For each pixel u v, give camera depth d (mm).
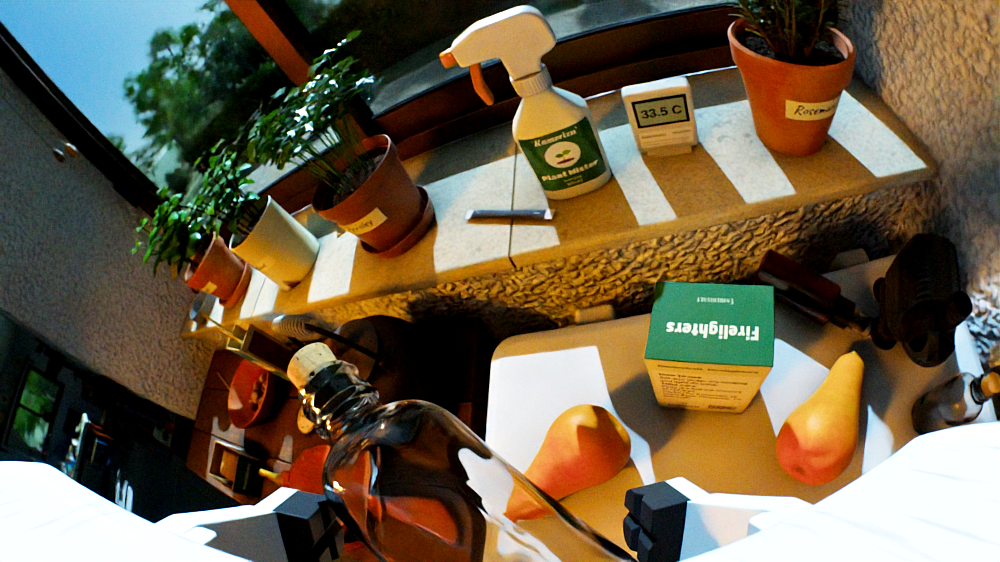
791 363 257
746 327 182
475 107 555
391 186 402
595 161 353
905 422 169
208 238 618
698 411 277
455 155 536
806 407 196
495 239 406
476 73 292
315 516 61
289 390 605
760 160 314
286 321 334
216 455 523
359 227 411
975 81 113
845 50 202
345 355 392
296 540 56
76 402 2783
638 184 365
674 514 63
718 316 194
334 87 342
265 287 598
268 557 51
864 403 201
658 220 332
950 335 128
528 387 359
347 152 449
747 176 312
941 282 143
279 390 615
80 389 2921
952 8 102
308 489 408
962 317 111
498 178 462
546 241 375
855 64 301
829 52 216
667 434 279
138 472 2287
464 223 442
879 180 238
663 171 360
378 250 472
